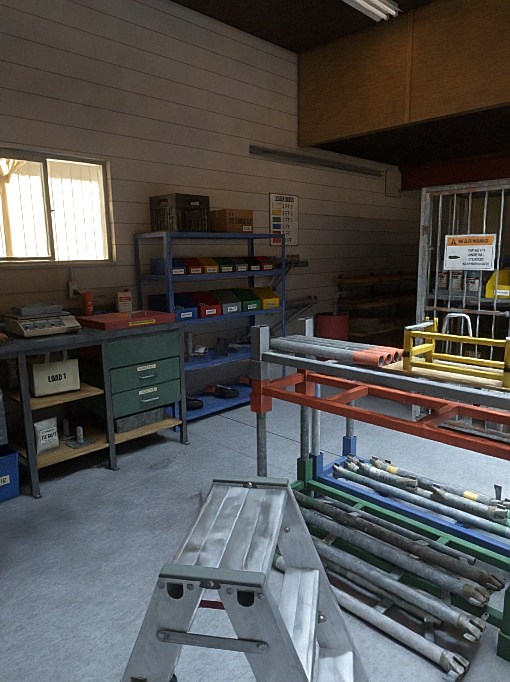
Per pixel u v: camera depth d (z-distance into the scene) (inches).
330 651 52.24
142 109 146.68
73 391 119.33
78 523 99.07
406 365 72.51
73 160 136.37
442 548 78.65
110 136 140.55
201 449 135.31
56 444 118.56
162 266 146.02
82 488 113.88
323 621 51.90
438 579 69.01
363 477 101.89
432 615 70.83
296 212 201.12
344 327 209.26
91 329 121.47
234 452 132.91
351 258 233.54
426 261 140.74
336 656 51.59
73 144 133.31
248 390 178.13
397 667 63.68
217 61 164.13
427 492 95.20
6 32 118.61
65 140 131.66
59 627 71.48
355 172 227.51
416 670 63.18
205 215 158.22
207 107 163.47
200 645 36.69
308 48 185.80
